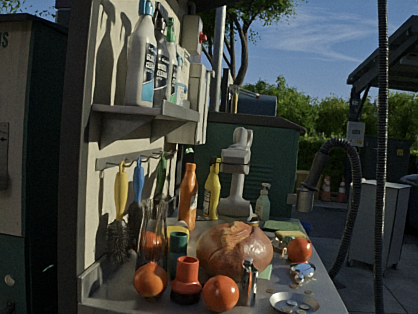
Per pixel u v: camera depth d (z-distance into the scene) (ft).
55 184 3.245
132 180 3.301
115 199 2.829
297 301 2.789
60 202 2.484
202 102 5.035
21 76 2.709
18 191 2.779
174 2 4.687
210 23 53.530
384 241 11.094
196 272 2.690
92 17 2.387
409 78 23.685
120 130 2.719
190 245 4.081
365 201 11.641
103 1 2.526
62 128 2.443
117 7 2.802
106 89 2.779
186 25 5.299
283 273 3.408
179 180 9.774
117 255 2.832
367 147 24.665
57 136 3.211
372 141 24.585
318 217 19.505
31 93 2.732
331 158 28.020
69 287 2.524
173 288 2.667
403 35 16.569
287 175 5.895
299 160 28.707
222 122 5.959
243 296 2.738
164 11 3.054
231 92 8.670
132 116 2.699
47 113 3.002
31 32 2.673
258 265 3.075
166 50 3.075
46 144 3.034
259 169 5.946
